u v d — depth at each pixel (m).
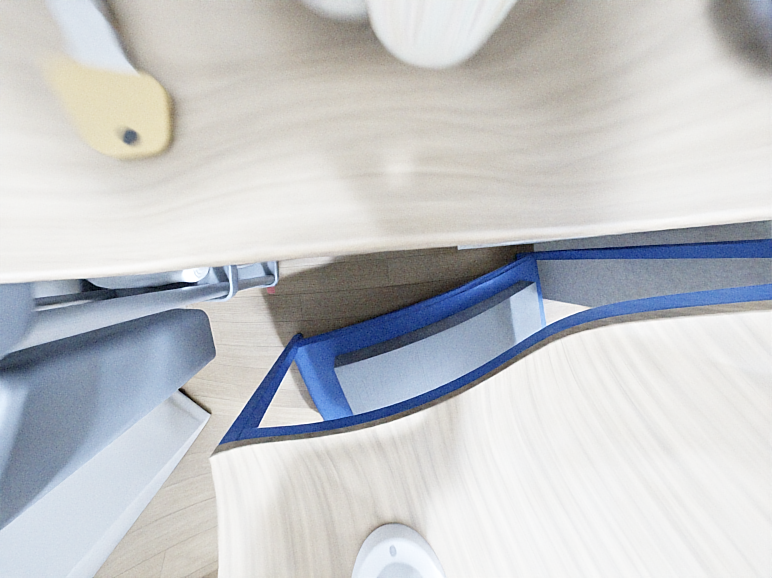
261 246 0.055
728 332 0.247
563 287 0.707
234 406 0.895
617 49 0.057
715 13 0.058
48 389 0.168
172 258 0.054
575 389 0.243
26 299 0.126
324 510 0.234
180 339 0.298
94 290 0.426
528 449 0.241
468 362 0.663
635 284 0.548
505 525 0.239
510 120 0.057
